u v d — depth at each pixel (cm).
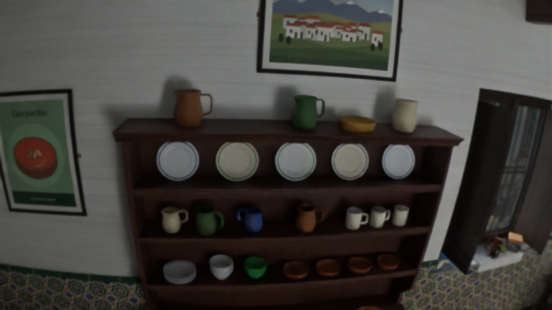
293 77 160.1
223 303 194.2
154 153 158.2
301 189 153.2
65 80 142.6
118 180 163.0
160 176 161.3
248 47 152.3
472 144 197.6
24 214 160.0
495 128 175.6
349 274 182.4
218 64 152.8
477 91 177.9
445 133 161.6
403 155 177.8
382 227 176.8
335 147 171.4
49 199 159.0
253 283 171.8
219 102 158.7
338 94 166.1
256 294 195.3
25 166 151.0
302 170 168.5
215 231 165.1
